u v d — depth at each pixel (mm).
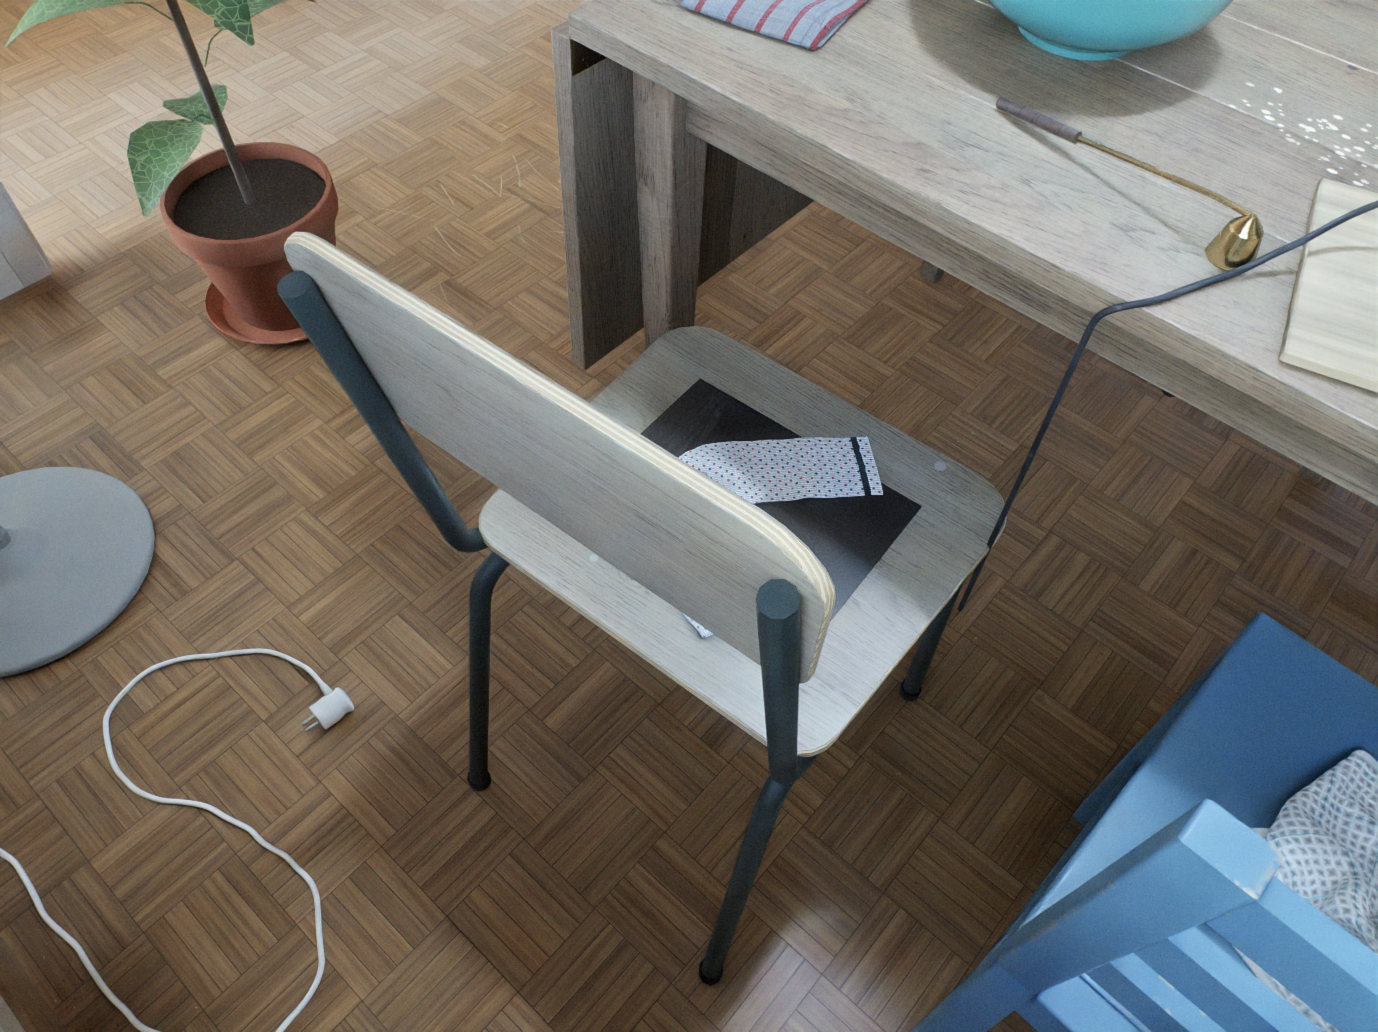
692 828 1234
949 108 841
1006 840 1236
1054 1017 711
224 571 1435
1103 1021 707
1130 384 1701
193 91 2138
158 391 1633
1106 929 515
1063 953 596
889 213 878
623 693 1339
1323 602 1453
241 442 1575
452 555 1461
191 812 1230
